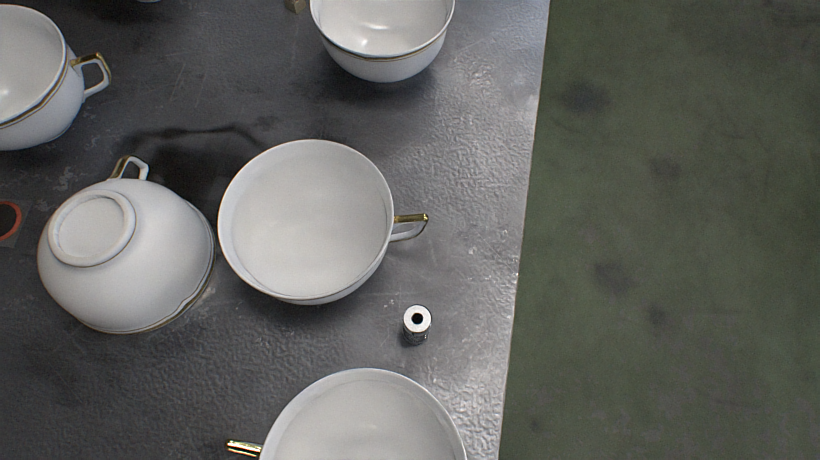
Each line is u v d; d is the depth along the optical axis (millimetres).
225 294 323
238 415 296
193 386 302
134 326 304
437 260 331
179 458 287
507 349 310
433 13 377
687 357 1145
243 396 300
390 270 329
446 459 261
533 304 1191
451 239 337
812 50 1471
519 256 332
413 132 369
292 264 321
